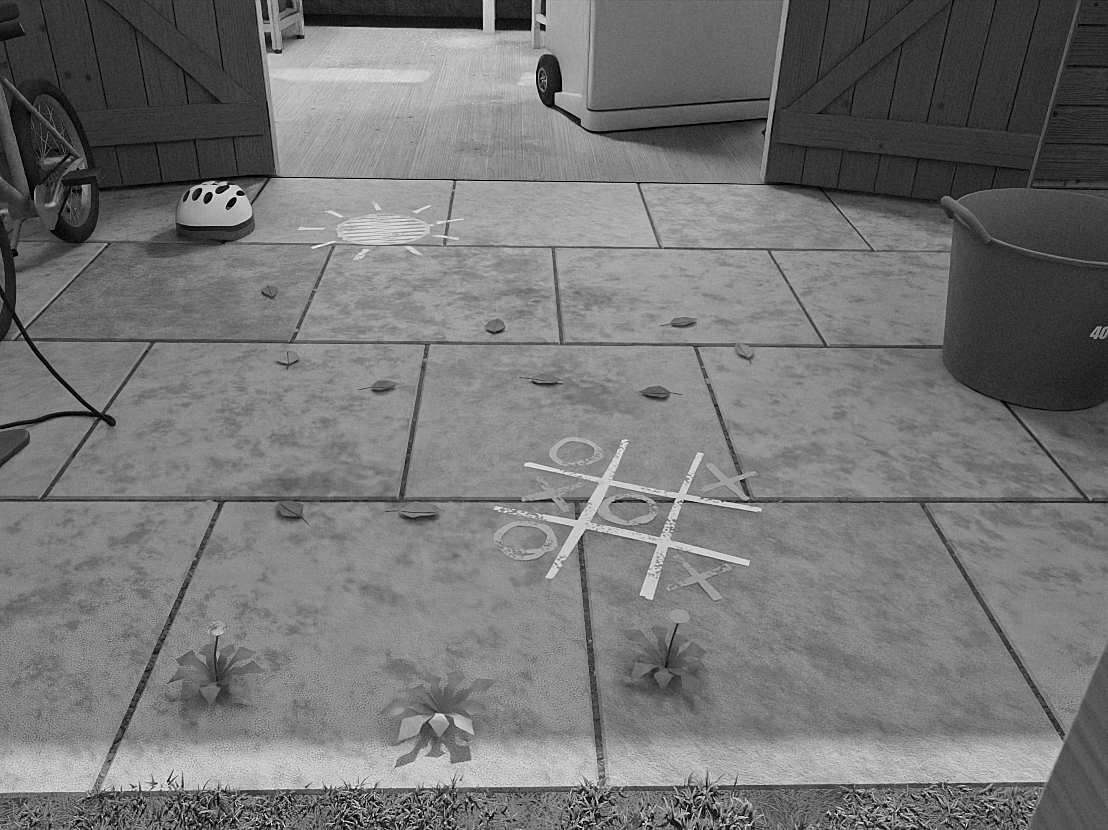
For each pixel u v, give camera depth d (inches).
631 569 60.27
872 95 118.10
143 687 51.27
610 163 134.34
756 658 53.97
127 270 98.39
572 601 57.59
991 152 116.25
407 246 105.67
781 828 44.68
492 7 214.34
